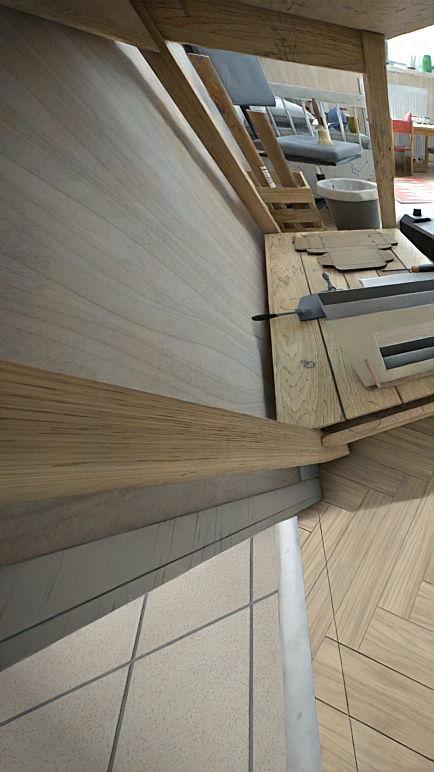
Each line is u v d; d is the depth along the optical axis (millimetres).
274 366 426
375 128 651
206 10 430
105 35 288
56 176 214
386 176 771
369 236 850
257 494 279
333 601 351
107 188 265
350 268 675
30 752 255
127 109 369
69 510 138
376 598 358
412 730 285
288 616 336
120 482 128
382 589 365
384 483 466
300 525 409
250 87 945
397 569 382
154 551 160
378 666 315
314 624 334
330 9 407
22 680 283
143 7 403
